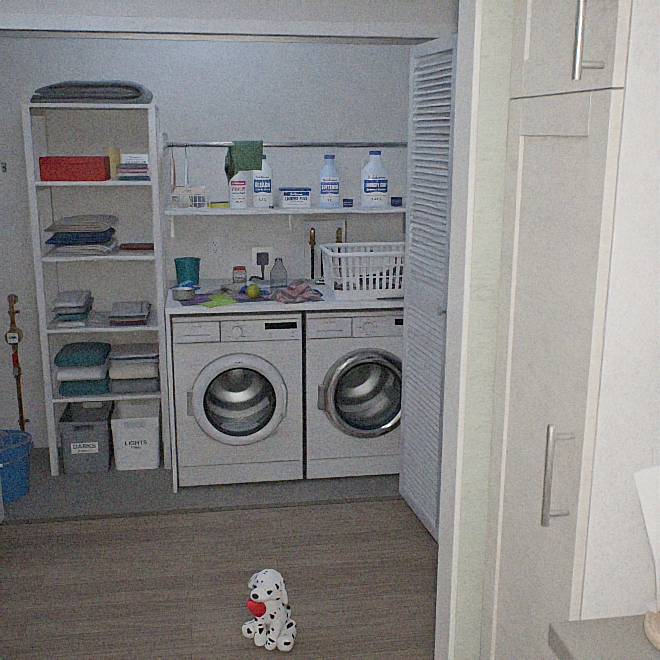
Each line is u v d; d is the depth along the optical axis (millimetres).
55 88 3721
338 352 3889
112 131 4127
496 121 1512
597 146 1160
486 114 1506
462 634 1760
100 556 3307
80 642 2748
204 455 3907
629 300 1189
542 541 1420
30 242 4192
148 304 4231
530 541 1474
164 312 3999
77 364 3997
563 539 1316
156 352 4136
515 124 1459
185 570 3203
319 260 4443
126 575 3165
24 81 4011
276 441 3946
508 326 1525
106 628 2826
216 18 3181
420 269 3443
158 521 3607
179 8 3162
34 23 3084
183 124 4171
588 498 1258
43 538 3452
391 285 3832
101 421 4050
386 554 3329
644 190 1153
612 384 1217
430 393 3390
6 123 4043
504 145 1525
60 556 3306
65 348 4112
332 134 4297
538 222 1392
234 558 3294
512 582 1570
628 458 1250
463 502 1686
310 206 4157
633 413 1234
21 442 3788
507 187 1507
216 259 4357
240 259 4376
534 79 1370
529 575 1484
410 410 3653
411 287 3537
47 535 3478
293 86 4210
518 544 1532
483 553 1721
